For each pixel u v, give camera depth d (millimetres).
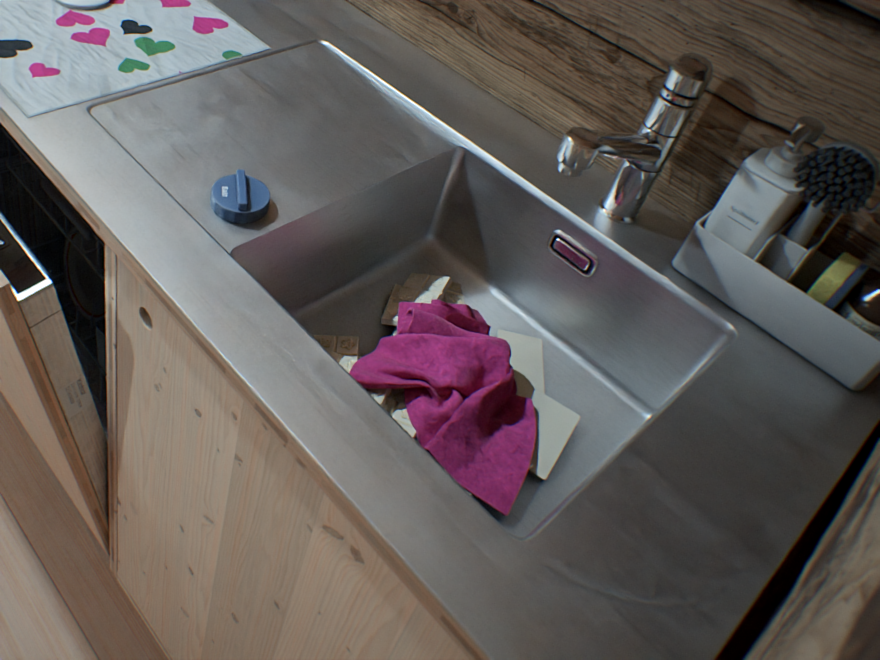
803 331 831
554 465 906
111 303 929
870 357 790
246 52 1147
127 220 844
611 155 808
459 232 1124
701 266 894
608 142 783
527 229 1030
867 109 811
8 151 1370
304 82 1119
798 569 770
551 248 1007
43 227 1606
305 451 669
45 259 1662
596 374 1014
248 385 708
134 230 835
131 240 823
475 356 931
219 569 955
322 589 757
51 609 1401
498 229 1067
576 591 608
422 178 1047
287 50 1178
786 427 765
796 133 781
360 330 1017
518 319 1073
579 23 1023
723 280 879
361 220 1001
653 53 962
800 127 788
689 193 991
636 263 927
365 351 993
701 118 946
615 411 979
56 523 1519
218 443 829
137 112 1002
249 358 730
